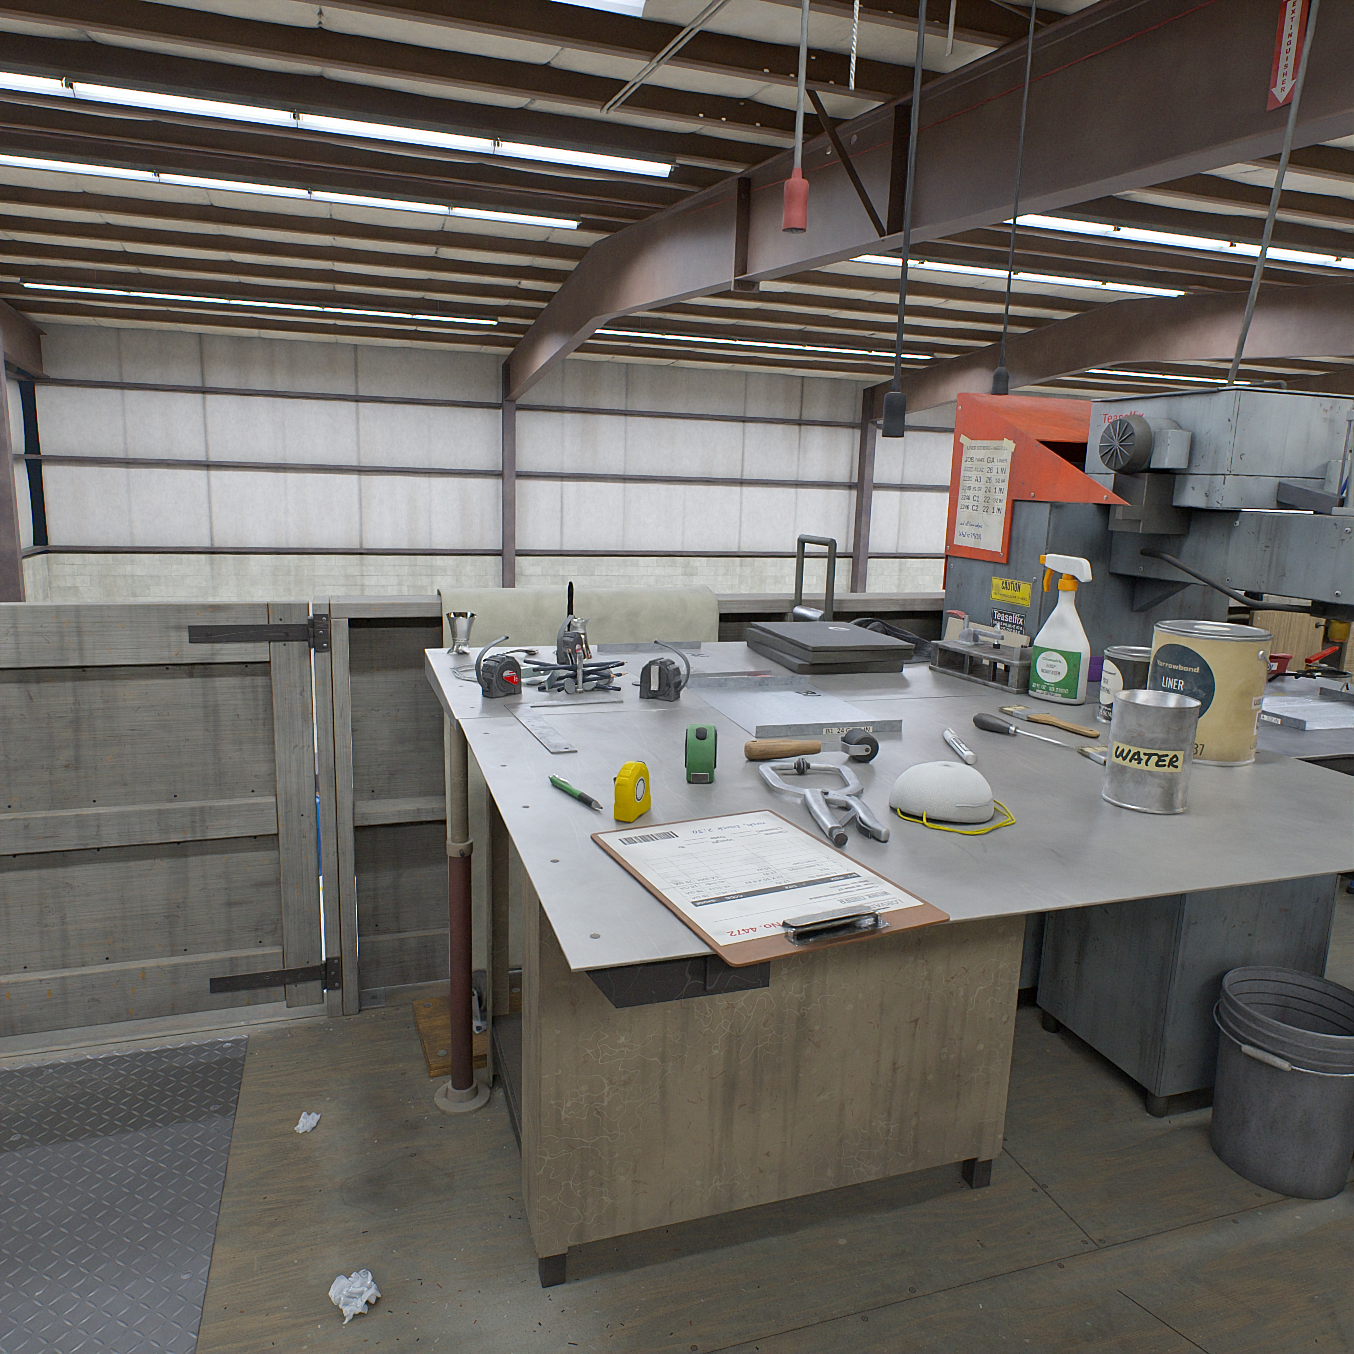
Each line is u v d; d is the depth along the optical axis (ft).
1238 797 4.233
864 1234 6.088
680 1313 5.468
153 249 38.478
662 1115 5.588
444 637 7.911
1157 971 7.208
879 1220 6.208
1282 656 8.313
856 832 3.654
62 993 7.620
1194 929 7.027
